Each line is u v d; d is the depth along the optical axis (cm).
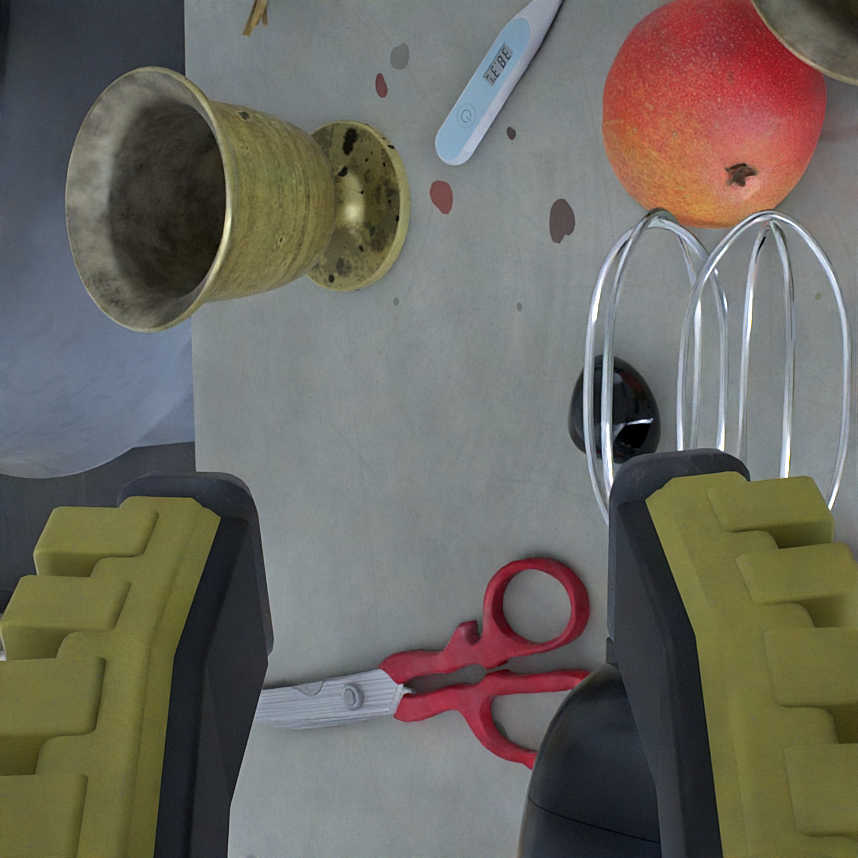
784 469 37.9
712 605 14.4
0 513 227.3
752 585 14.5
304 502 72.3
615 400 58.7
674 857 13.2
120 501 16.3
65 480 216.8
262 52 72.3
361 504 70.1
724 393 40.5
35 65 92.6
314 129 70.5
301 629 73.0
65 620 14.5
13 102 92.0
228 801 15.2
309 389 71.7
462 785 67.4
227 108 61.7
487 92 63.1
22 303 99.6
